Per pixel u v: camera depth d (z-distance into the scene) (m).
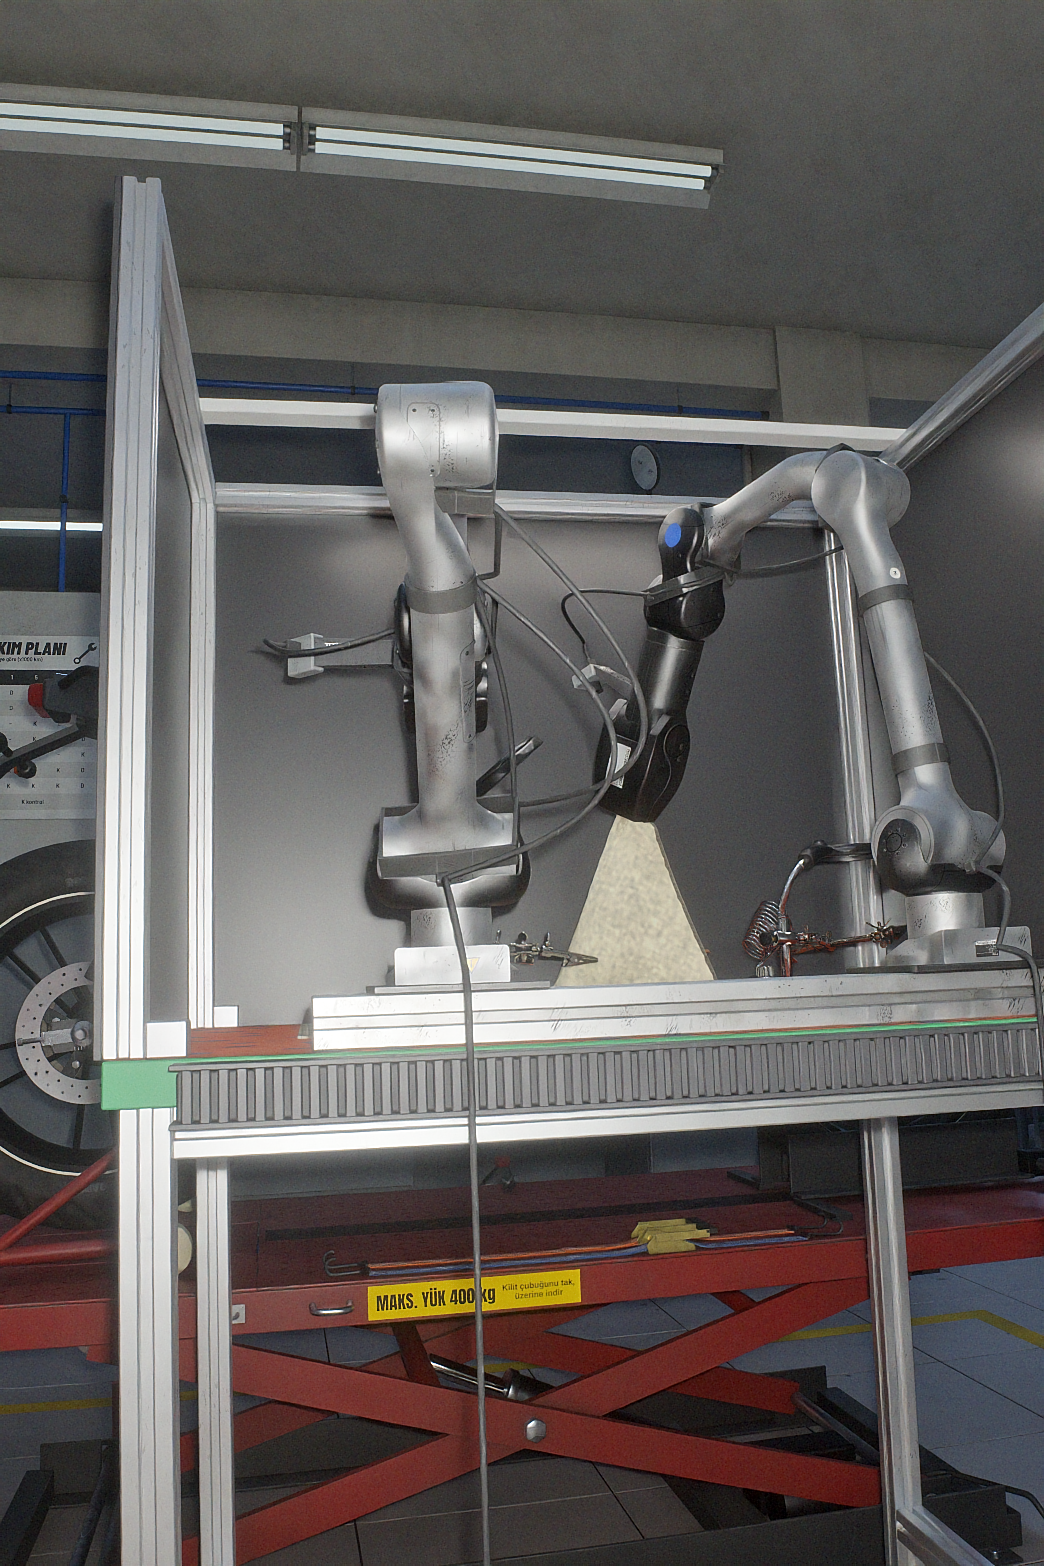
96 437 5.247
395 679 1.596
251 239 3.882
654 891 1.367
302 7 2.931
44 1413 2.544
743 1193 2.180
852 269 4.171
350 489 1.597
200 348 4.105
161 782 1.225
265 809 1.541
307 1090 0.843
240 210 3.729
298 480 5.801
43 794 3.816
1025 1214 1.879
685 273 4.172
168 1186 0.852
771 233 3.950
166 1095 0.853
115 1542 1.769
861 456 1.117
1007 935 0.999
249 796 1.540
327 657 1.151
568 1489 2.094
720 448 5.613
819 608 1.714
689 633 1.323
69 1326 1.563
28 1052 1.858
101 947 0.862
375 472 5.745
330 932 1.530
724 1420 2.358
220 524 1.591
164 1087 0.853
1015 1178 2.107
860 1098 0.955
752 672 1.681
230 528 1.592
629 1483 2.111
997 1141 2.156
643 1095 0.878
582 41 3.082
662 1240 1.740
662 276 4.186
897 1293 1.531
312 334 4.193
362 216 3.788
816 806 1.665
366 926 1.538
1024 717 1.294
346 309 4.233
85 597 3.944
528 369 4.332
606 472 5.844
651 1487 2.090
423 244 3.951
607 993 0.929
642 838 1.373
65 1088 1.860
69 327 4.027
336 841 1.549
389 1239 1.902
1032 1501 1.821
